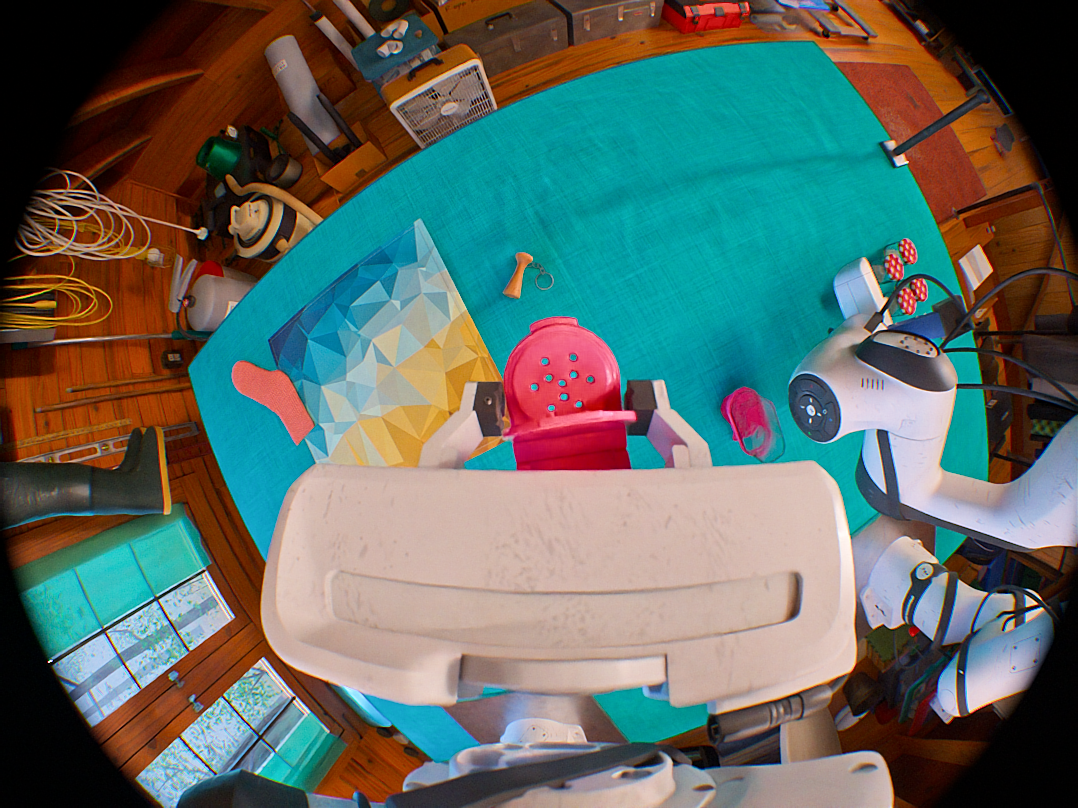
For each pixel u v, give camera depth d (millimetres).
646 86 435
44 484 238
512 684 68
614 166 462
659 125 445
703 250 466
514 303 500
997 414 914
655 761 73
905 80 869
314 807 65
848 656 76
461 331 510
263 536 601
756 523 99
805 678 76
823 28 863
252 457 579
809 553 90
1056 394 395
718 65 411
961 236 1023
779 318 465
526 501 109
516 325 504
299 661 69
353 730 1094
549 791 50
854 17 746
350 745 1016
